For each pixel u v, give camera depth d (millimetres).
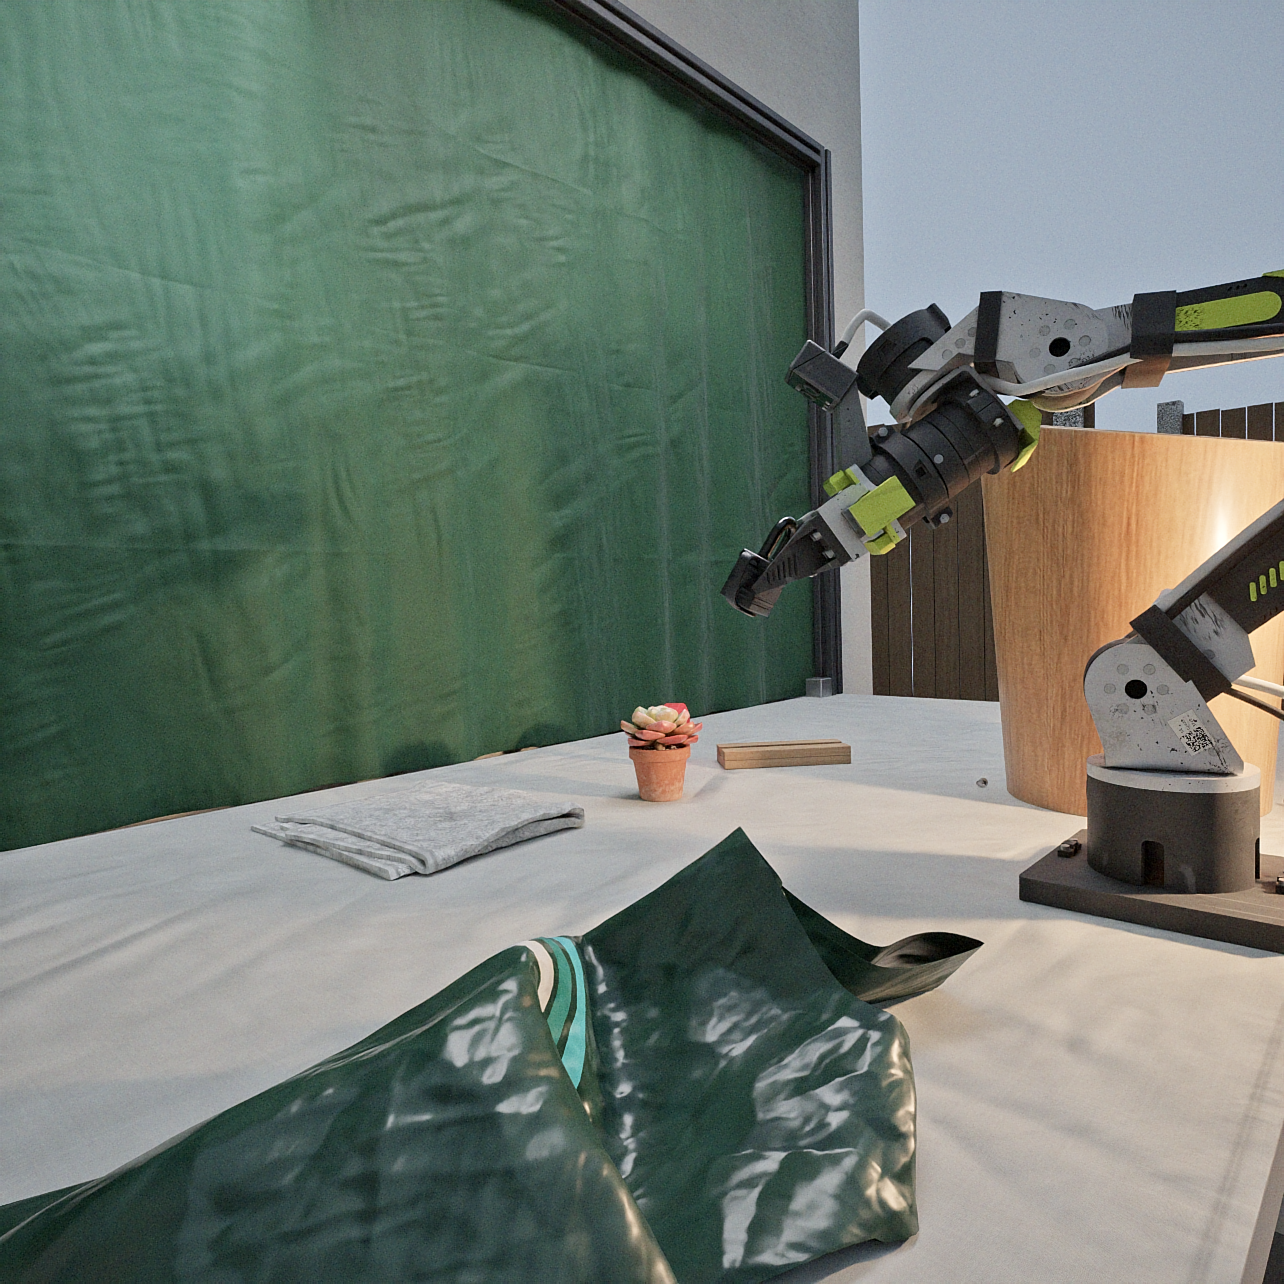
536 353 1192
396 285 1032
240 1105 215
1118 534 695
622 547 1329
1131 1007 402
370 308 1005
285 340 934
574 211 1235
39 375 760
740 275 1530
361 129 993
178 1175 193
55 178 769
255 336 901
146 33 831
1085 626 719
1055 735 751
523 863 657
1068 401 559
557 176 1210
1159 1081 341
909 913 529
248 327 896
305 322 957
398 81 1031
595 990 362
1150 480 680
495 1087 217
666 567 1395
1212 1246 255
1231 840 501
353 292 986
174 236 852
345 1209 191
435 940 511
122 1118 339
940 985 431
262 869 664
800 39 1750
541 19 1189
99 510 798
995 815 752
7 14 742
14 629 744
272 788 916
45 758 762
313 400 965
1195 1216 268
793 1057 313
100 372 800
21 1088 363
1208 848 501
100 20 800
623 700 1333
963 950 406
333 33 968
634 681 1347
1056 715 747
